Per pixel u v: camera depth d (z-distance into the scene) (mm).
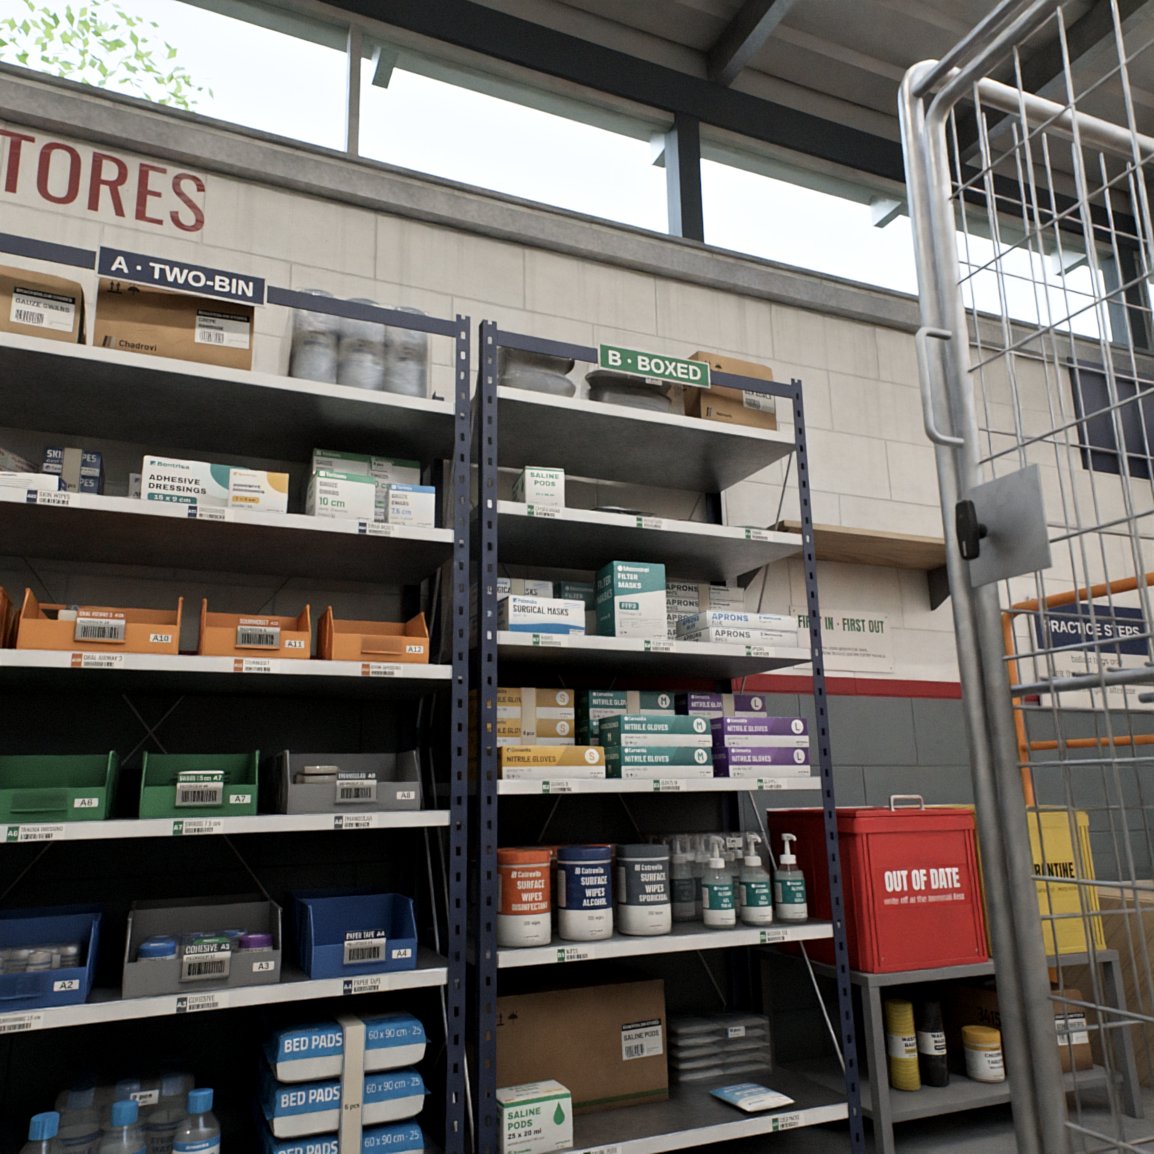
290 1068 1715
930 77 1044
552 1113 1889
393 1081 1782
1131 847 3328
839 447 3187
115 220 2373
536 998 2089
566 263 2897
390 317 2091
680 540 2357
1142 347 4028
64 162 2354
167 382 1923
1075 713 3362
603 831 2546
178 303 1961
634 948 2006
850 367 3286
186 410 2060
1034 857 2516
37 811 1638
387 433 2207
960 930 2367
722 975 2597
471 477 2614
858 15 3257
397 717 2388
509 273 2806
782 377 3151
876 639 3065
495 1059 1843
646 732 2145
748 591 2909
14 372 1871
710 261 3067
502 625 2100
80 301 1901
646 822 2603
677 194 3197
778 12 3059
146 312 1933
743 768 2221
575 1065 2093
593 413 2262
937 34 3348
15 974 1578
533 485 2175
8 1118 1910
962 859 2418
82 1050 1980
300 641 1875
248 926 1913
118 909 2057
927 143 1034
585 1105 2085
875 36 3347
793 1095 2187
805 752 2310
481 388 2157
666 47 3341
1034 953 841
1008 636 3205
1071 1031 882
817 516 3084
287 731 2274
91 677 1830
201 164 2478
